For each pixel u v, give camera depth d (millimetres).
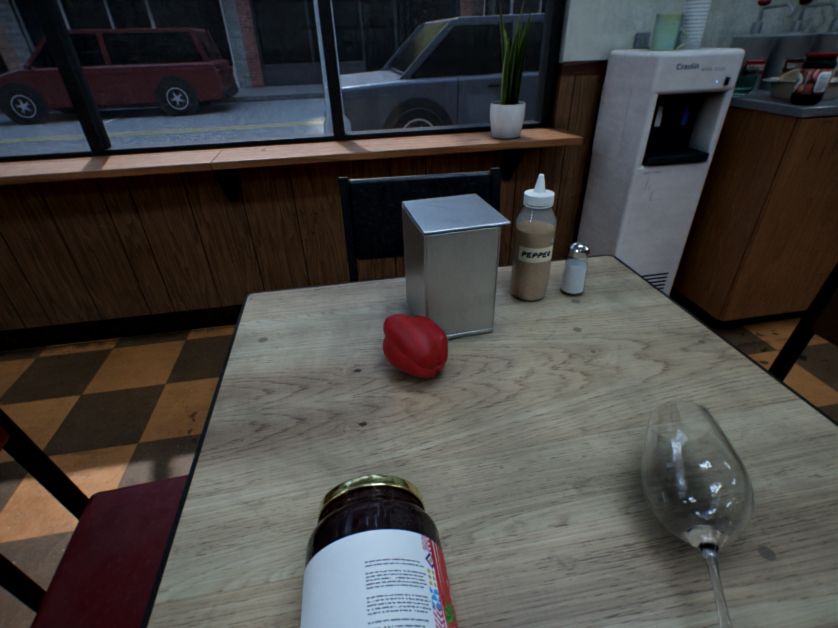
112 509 746
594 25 1698
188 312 2020
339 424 511
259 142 1743
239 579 367
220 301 2021
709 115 1635
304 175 1799
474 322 642
